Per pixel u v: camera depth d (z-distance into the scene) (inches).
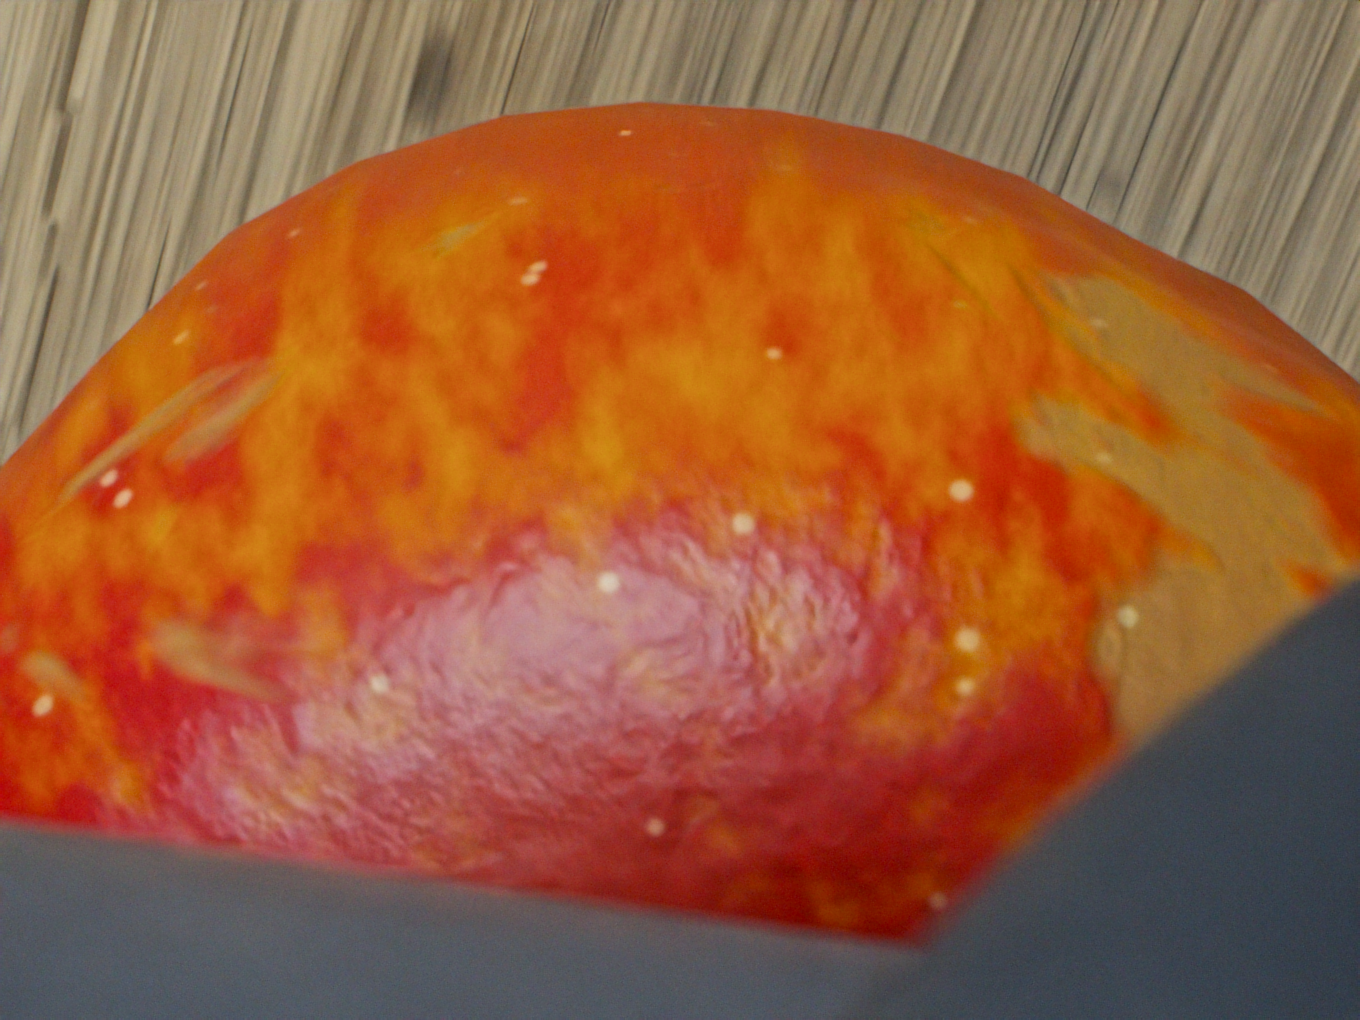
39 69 5.67
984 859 3.67
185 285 4.46
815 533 3.66
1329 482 3.94
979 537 3.67
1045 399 3.80
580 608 3.65
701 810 3.64
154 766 3.74
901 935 3.69
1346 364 6.04
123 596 3.86
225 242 4.61
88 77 5.68
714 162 4.35
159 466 3.97
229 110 5.72
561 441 3.75
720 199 4.12
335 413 3.88
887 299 3.90
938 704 3.64
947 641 3.64
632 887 3.66
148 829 3.73
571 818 3.64
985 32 5.75
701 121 4.72
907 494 3.68
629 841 3.65
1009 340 3.87
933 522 3.67
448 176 4.42
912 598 3.64
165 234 5.80
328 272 4.13
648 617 3.64
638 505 3.68
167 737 3.74
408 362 3.90
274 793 3.68
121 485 3.99
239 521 3.82
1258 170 5.88
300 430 3.88
